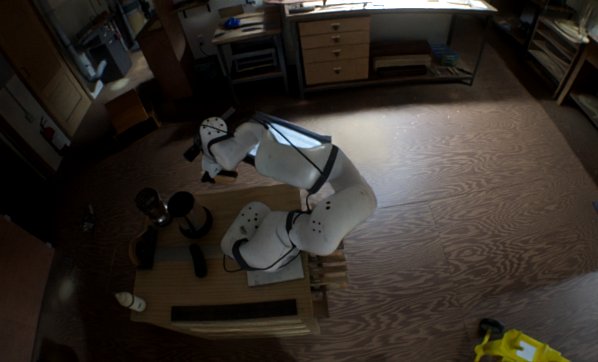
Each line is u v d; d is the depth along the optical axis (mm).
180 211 949
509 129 2270
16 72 2020
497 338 1328
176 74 2667
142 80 3471
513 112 2396
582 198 1744
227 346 1521
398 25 2792
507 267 1574
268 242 647
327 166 581
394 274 1685
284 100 2776
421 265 1693
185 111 2882
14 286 1425
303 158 570
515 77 2731
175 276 1002
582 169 1902
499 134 2247
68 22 2770
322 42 2281
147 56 2441
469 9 1953
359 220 568
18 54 2042
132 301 860
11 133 1999
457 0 2065
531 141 2159
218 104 2871
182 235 1106
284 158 593
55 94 2671
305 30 2179
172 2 2388
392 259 1746
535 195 1844
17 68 2028
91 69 3343
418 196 1991
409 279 1652
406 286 1628
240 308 908
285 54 3032
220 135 745
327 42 2284
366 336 1484
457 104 2520
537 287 1447
